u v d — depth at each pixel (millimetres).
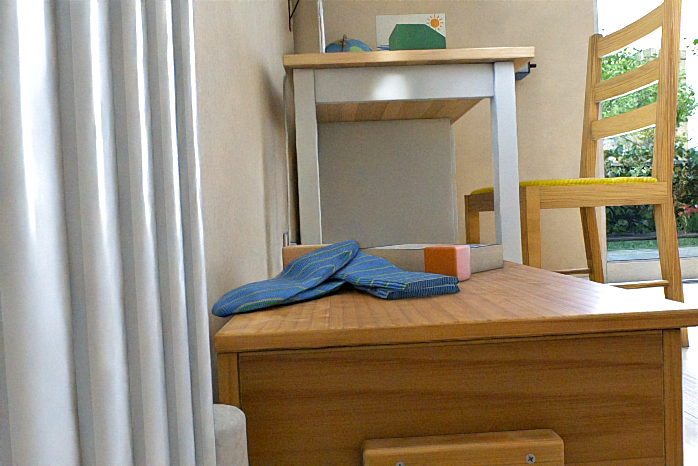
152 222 194
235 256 730
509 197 1147
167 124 200
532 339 373
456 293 492
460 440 359
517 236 1150
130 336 166
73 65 131
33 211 105
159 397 173
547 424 375
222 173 669
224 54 714
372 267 561
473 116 2214
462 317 377
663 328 370
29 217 104
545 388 374
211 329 575
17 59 103
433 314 393
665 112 1323
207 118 600
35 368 104
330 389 368
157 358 172
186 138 231
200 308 236
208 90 611
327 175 1780
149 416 169
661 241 1345
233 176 741
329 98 1138
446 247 564
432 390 371
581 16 2219
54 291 125
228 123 722
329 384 368
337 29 2185
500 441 355
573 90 2226
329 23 2183
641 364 376
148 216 171
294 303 476
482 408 373
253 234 897
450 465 350
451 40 2203
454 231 1820
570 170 2234
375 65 1133
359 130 1780
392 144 1785
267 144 1146
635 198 1309
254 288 476
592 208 1667
